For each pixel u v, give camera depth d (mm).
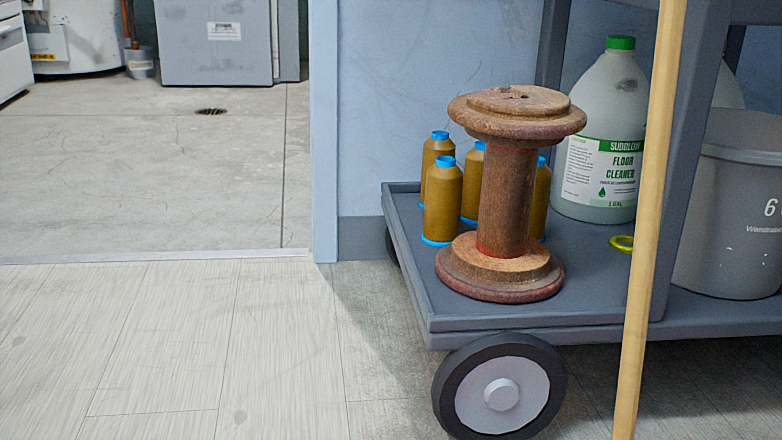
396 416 947
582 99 1089
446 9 1210
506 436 878
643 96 1068
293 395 982
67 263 1334
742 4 700
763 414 977
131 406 948
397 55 1232
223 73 2764
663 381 1042
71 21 2726
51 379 998
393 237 1090
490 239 912
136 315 1167
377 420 938
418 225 1110
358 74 1236
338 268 1352
